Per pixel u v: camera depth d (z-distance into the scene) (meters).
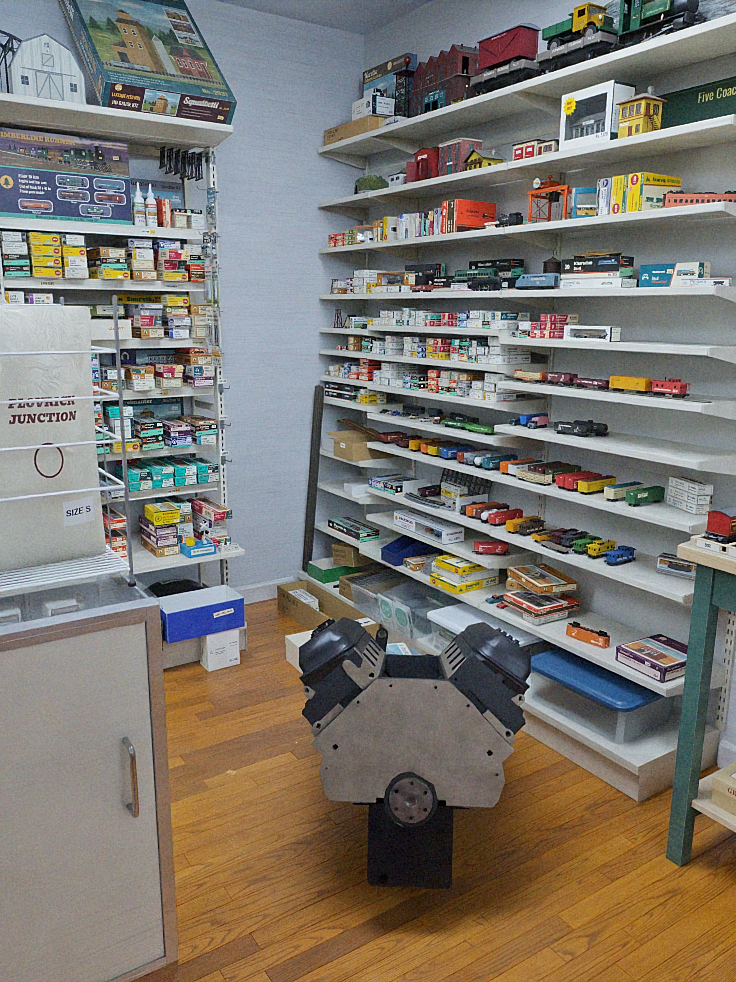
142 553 3.163
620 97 2.287
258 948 1.775
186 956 1.751
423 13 3.271
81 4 2.766
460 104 2.765
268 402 3.716
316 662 1.895
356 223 3.792
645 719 2.537
